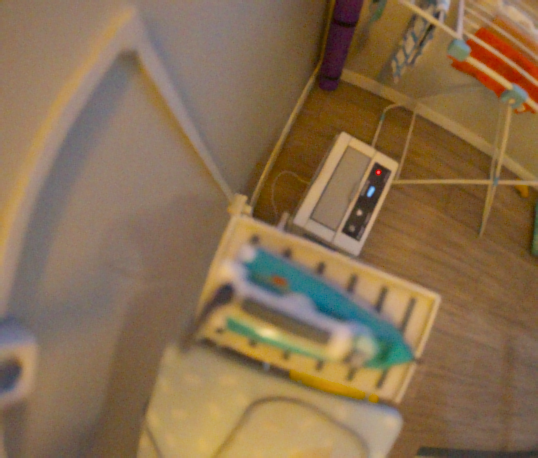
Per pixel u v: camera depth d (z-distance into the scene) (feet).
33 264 0.661
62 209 0.744
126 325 1.525
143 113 0.992
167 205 1.595
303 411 1.177
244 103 2.102
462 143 4.741
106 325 1.275
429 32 1.656
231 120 2.015
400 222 4.445
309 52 3.349
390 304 1.330
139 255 1.457
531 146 3.879
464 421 4.155
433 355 4.251
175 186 1.602
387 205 4.458
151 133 1.120
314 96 4.584
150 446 1.085
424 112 4.600
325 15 3.095
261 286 1.022
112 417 1.539
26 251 0.616
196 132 1.484
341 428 1.158
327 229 2.637
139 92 0.897
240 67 1.682
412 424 4.089
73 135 0.669
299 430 1.164
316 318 0.797
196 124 1.512
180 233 1.968
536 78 1.529
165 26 0.809
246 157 2.882
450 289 4.396
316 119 4.532
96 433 1.305
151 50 0.782
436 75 3.647
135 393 1.930
